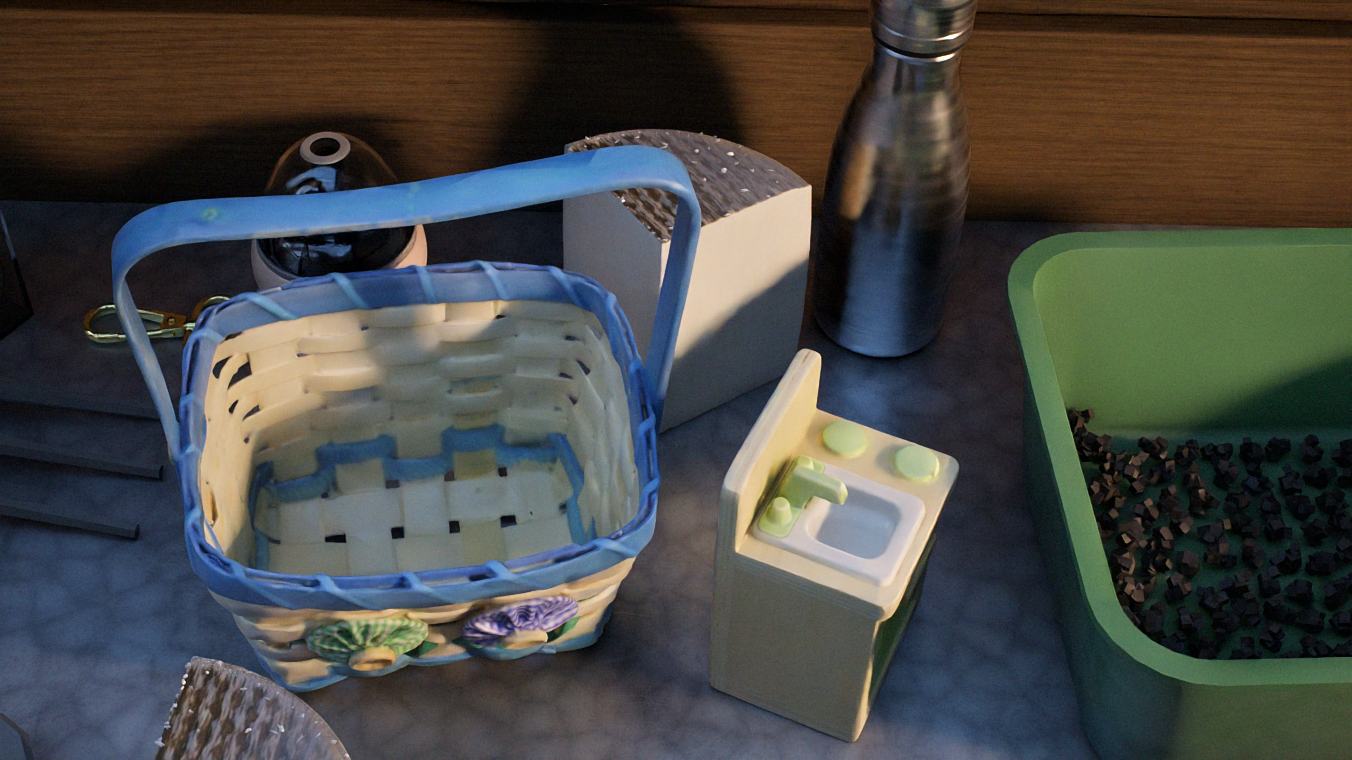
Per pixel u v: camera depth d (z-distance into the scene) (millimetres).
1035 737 745
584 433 791
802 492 695
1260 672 636
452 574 659
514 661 767
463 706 751
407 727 743
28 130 935
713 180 801
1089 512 686
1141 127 925
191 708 605
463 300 763
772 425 686
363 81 910
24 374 879
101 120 930
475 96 916
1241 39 887
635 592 793
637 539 681
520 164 632
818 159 942
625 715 749
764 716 750
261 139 937
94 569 797
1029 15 895
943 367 893
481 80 909
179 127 932
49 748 733
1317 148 934
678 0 874
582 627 743
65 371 881
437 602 662
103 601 785
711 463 846
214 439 732
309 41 894
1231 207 962
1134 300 809
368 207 618
